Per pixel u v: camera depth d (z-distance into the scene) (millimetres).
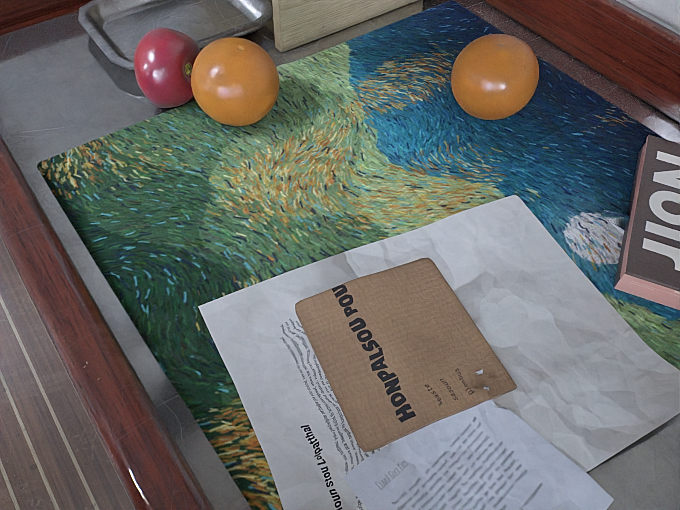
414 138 560
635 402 397
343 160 541
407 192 515
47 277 411
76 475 1258
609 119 580
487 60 525
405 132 565
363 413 390
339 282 458
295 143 554
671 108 577
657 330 437
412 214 502
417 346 419
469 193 517
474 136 563
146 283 457
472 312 443
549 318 439
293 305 445
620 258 469
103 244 479
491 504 360
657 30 555
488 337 431
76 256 473
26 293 1535
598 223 498
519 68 523
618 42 591
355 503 360
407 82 612
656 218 474
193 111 580
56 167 531
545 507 359
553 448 381
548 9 640
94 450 1291
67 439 1304
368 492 363
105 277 459
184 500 323
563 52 650
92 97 593
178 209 503
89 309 397
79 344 380
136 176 526
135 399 358
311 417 393
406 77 617
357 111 583
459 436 385
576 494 364
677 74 557
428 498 362
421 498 362
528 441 384
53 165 533
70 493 1235
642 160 519
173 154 543
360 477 369
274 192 516
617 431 385
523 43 534
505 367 416
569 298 451
